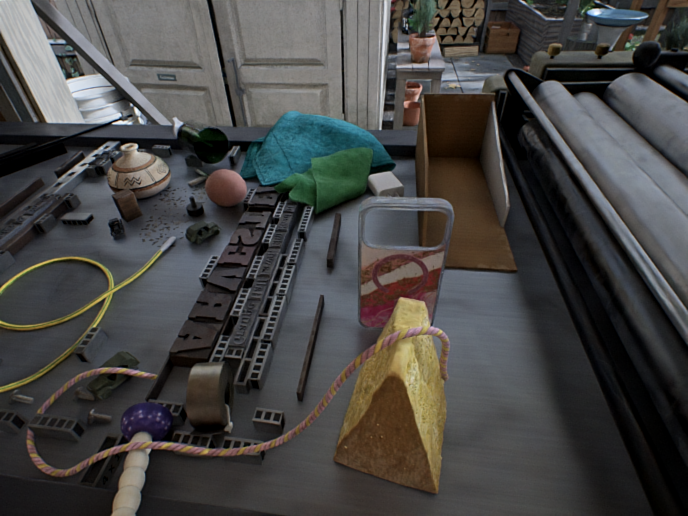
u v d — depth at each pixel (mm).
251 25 2206
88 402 384
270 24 2190
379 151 715
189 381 336
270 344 406
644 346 332
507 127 731
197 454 336
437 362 322
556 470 323
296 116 773
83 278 522
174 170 746
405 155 758
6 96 1080
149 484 325
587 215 457
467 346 419
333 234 551
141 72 2436
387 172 664
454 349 417
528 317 446
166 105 2542
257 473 329
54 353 430
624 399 303
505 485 316
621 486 312
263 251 548
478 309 458
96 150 788
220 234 586
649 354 326
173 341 437
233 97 2483
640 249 292
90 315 471
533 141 626
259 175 665
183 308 474
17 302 491
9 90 1112
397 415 252
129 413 331
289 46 2250
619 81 606
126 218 613
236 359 397
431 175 692
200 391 331
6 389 389
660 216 346
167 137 809
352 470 328
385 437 275
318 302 453
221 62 4273
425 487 306
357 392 338
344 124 751
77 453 346
